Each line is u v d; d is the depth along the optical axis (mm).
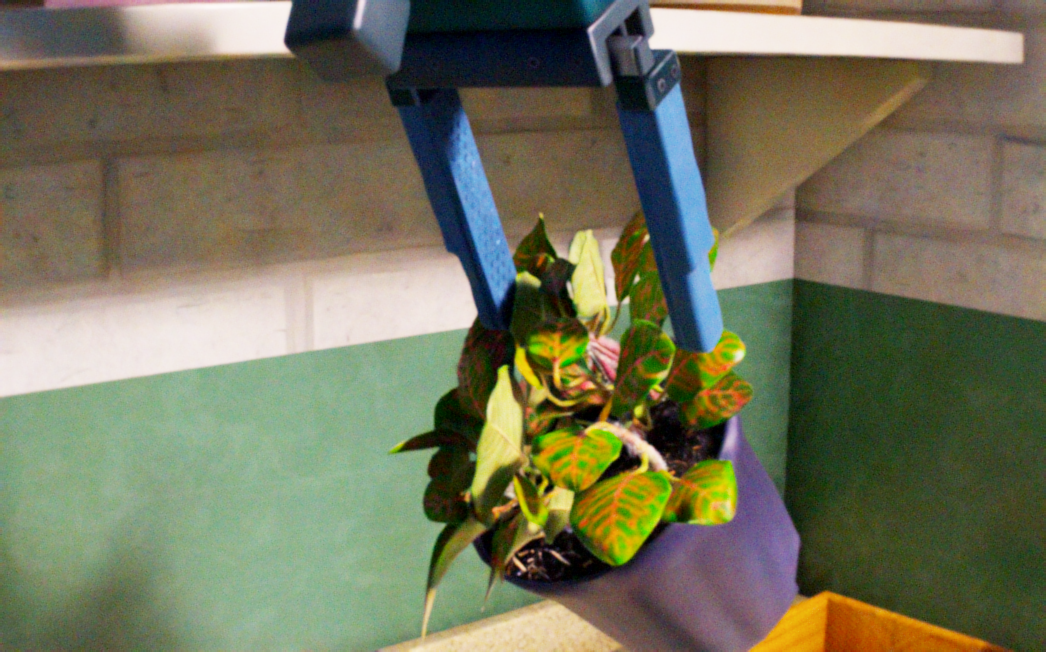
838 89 843
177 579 744
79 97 673
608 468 506
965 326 896
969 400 899
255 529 772
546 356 456
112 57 462
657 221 427
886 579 975
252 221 745
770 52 664
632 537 426
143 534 728
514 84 409
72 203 679
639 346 434
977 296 885
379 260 799
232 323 746
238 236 741
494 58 407
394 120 792
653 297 472
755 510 507
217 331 741
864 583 993
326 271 778
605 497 440
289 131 751
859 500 991
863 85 826
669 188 417
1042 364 846
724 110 928
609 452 424
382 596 833
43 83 659
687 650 523
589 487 452
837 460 1005
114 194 693
